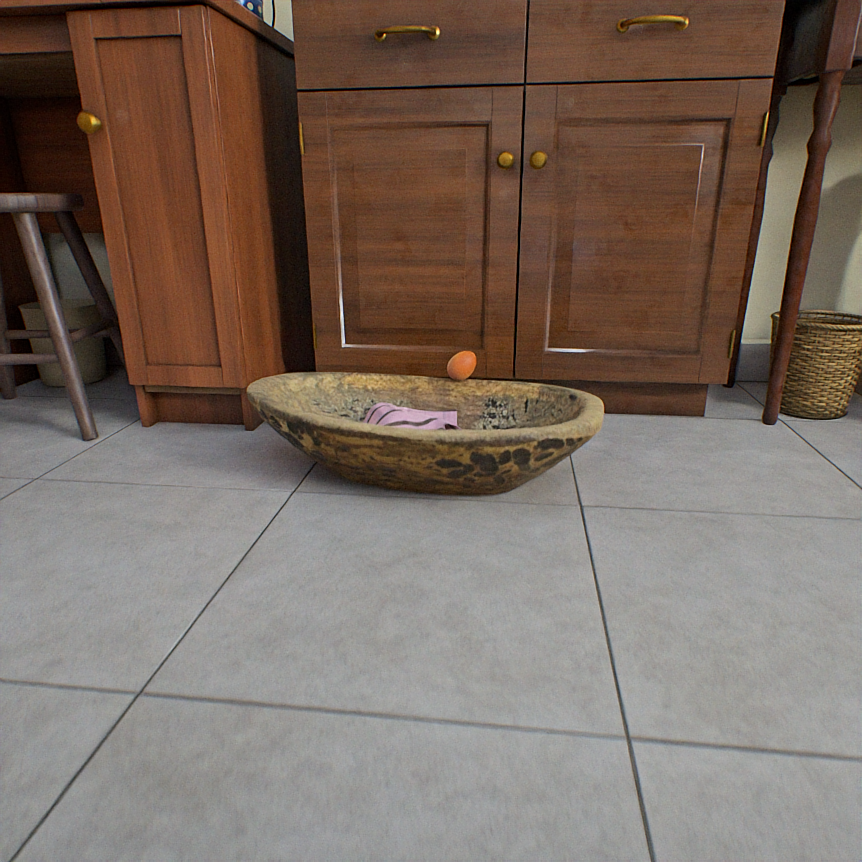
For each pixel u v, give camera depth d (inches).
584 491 39.79
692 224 46.55
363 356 52.99
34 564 32.19
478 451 34.34
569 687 23.82
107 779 20.17
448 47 44.70
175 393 51.79
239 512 37.40
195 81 41.77
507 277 49.40
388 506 38.00
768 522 35.78
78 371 48.30
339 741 21.51
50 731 22.01
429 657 25.44
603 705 22.96
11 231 61.97
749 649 25.75
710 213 46.39
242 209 47.06
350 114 46.94
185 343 48.33
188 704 23.15
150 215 45.41
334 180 48.81
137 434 50.12
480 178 47.54
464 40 44.43
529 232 48.10
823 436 48.57
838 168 56.15
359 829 18.50
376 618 27.83
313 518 36.63
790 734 21.66
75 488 40.71
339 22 45.03
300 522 36.19
